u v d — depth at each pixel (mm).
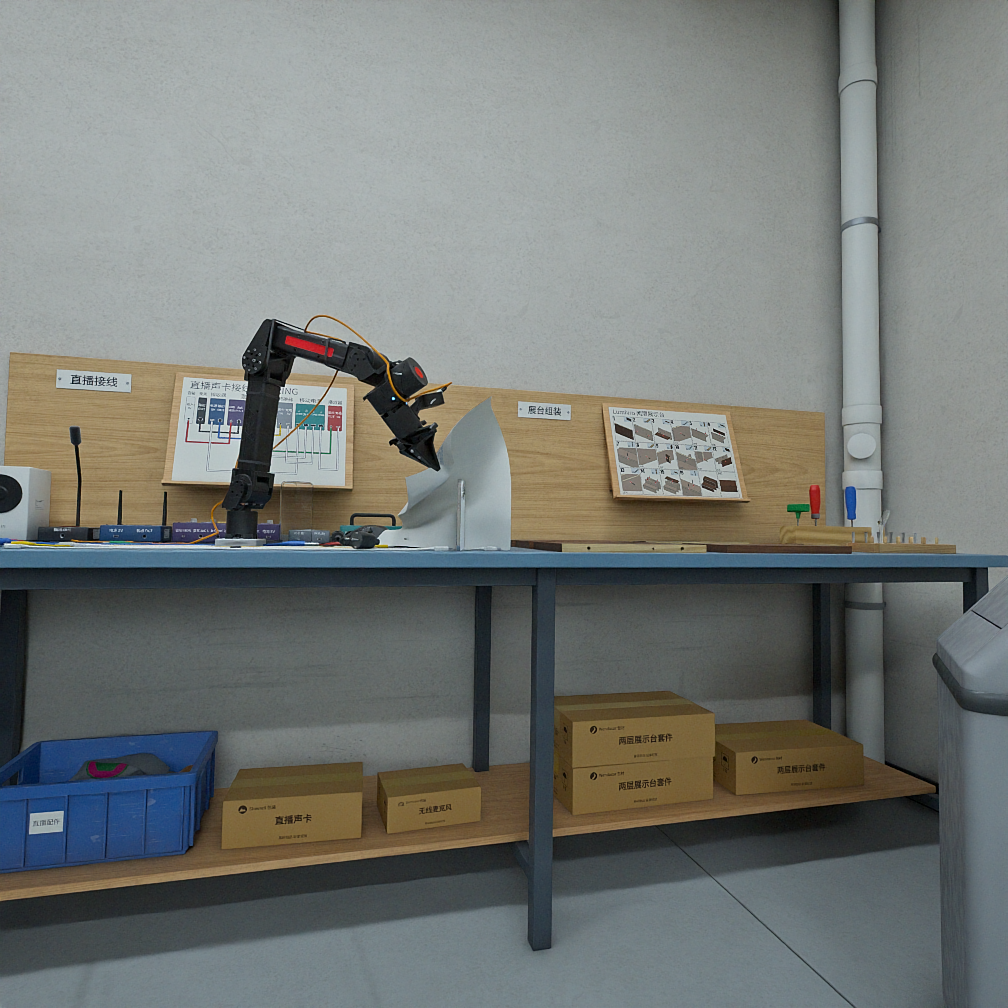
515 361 1982
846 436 2203
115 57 1724
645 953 1297
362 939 1327
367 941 1321
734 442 2112
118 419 1672
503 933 1354
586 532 2000
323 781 1486
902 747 2117
